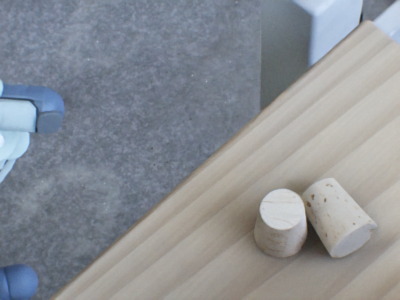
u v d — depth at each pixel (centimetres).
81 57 146.1
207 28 147.1
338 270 45.8
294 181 47.7
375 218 46.7
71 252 133.8
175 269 46.2
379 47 50.5
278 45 62.7
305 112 49.2
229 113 141.2
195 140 139.7
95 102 143.0
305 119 49.0
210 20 147.6
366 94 49.4
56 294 46.1
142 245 46.8
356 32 50.9
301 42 59.8
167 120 141.2
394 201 47.0
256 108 141.3
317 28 57.7
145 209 135.9
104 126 141.3
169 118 141.3
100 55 146.1
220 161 48.3
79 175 138.4
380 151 48.1
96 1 150.0
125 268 46.3
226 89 142.8
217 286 45.8
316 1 56.5
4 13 149.9
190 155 138.8
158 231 47.0
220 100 142.1
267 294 45.5
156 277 46.1
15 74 145.5
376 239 46.3
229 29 146.9
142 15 148.6
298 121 49.0
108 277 46.2
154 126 140.9
